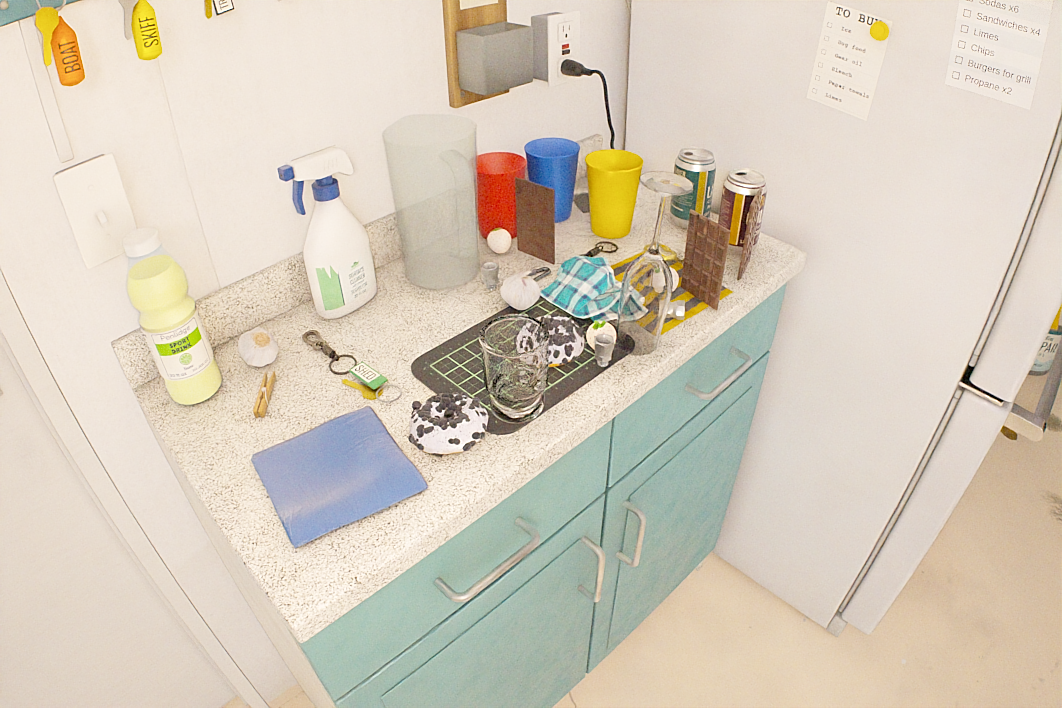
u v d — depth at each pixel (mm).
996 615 1412
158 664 1118
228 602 1083
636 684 1367
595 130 1218
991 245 810
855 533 1228
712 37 987
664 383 887
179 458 688
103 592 967
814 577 1367
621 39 1151
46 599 888
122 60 613
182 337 699
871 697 1293
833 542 1283
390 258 995
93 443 782
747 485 1403
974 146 769
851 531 1234
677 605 1519
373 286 913
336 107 832
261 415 735
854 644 1401
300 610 548
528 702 1105
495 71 893
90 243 648
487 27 914
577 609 1053
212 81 698
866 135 881
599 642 1229
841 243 994
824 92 897
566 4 1021
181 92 678
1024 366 842
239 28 690
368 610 641
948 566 1542
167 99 672
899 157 859
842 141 914
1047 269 761
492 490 660
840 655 1383
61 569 891
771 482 1345
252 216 819
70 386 729
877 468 1126
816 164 964
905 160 854
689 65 1044
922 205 865
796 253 1007
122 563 975
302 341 850
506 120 1054
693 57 1031
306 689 1123
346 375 796
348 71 819
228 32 683
